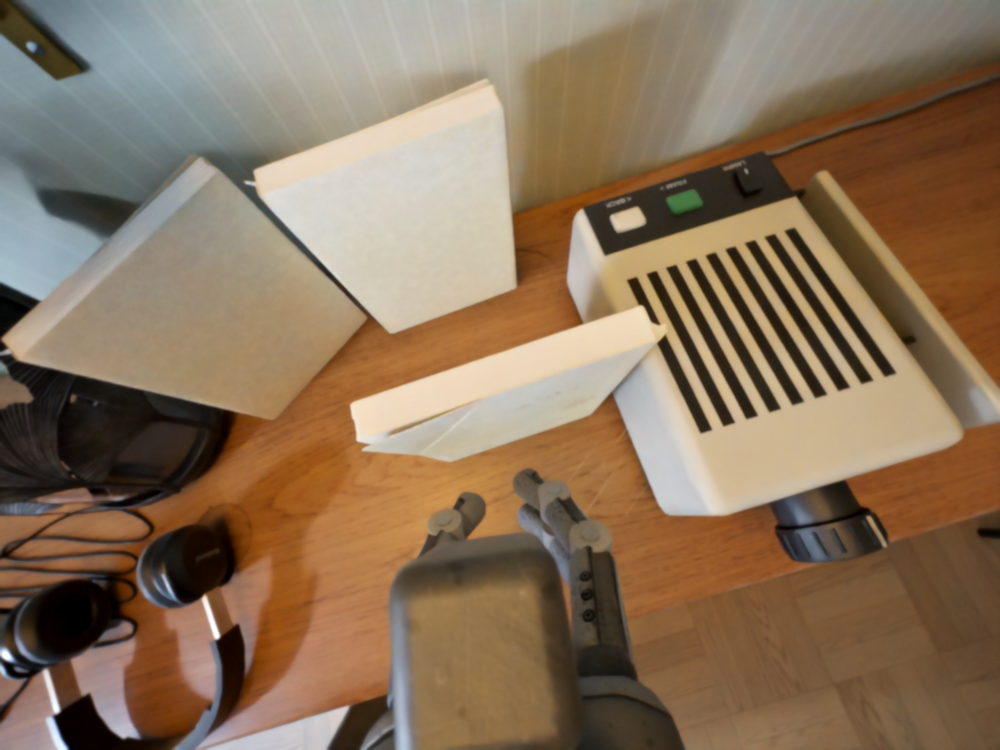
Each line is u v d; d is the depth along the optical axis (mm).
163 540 326
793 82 409
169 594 312
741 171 287
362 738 480
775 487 225
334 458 391
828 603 990
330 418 402
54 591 330
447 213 278
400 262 311
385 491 379
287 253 293
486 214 293
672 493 275
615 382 248
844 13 350
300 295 328
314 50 261
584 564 122
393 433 188
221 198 232
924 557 996
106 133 272
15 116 248
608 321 181
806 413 235
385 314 376
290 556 372
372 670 343
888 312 327
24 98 241
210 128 288
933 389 233
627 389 303
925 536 1007
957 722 911
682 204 287
